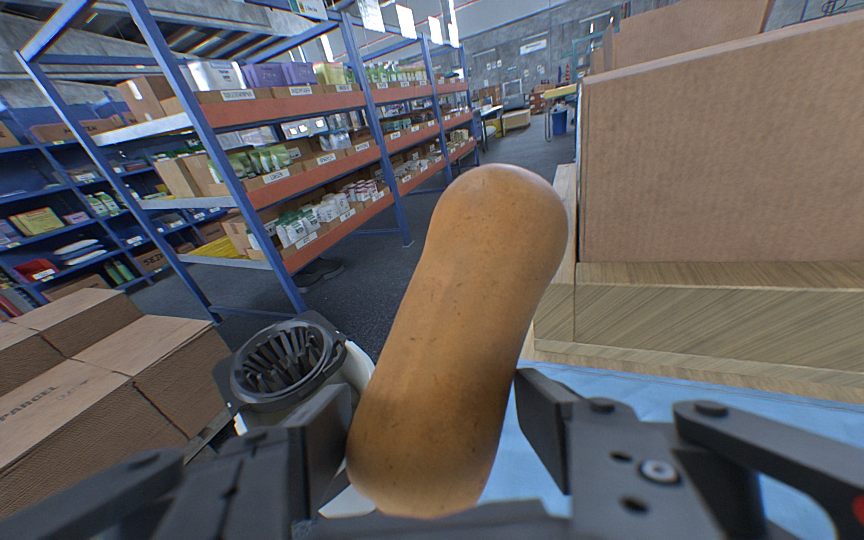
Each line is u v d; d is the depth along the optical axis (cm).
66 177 292.4
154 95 134.5
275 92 156.8
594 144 27.0
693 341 28.0
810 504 19.5
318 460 7.6
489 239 10.0
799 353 25.0
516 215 10.1
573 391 8.9
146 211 190.1
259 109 148.8
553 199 10.8
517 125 856.5
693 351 28.5
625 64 80.7
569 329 32.5
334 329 109.7
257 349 104.8
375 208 235.8
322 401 8.7
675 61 25.2
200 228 411.4
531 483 24.1
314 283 244.2
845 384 25.0
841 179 22.3
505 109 1680.6
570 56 1505.1
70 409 94.0
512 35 1545.5
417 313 9.8
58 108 157.4
